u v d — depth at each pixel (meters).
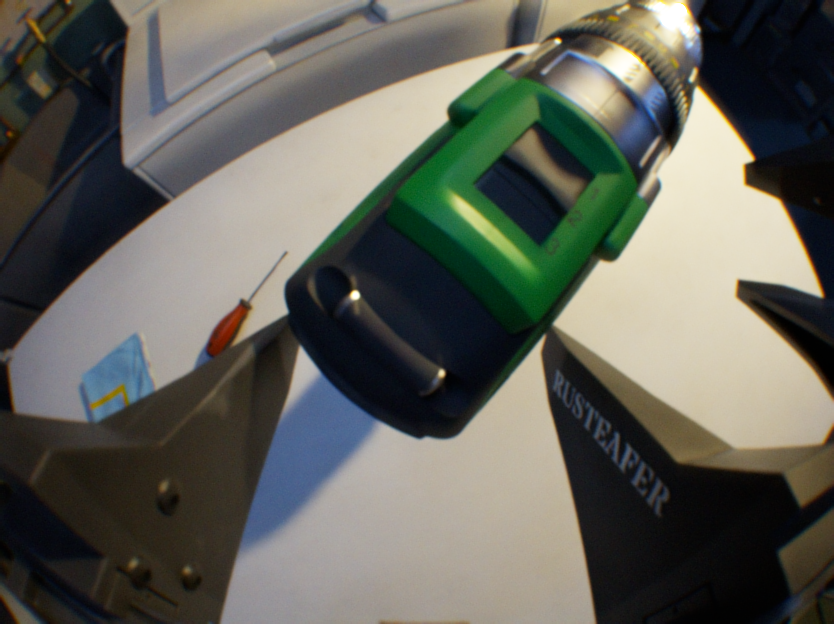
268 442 0.081
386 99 0.454
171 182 0.470
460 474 0.346
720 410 0.339
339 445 0.358
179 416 0.051
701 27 1.387
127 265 0.420
